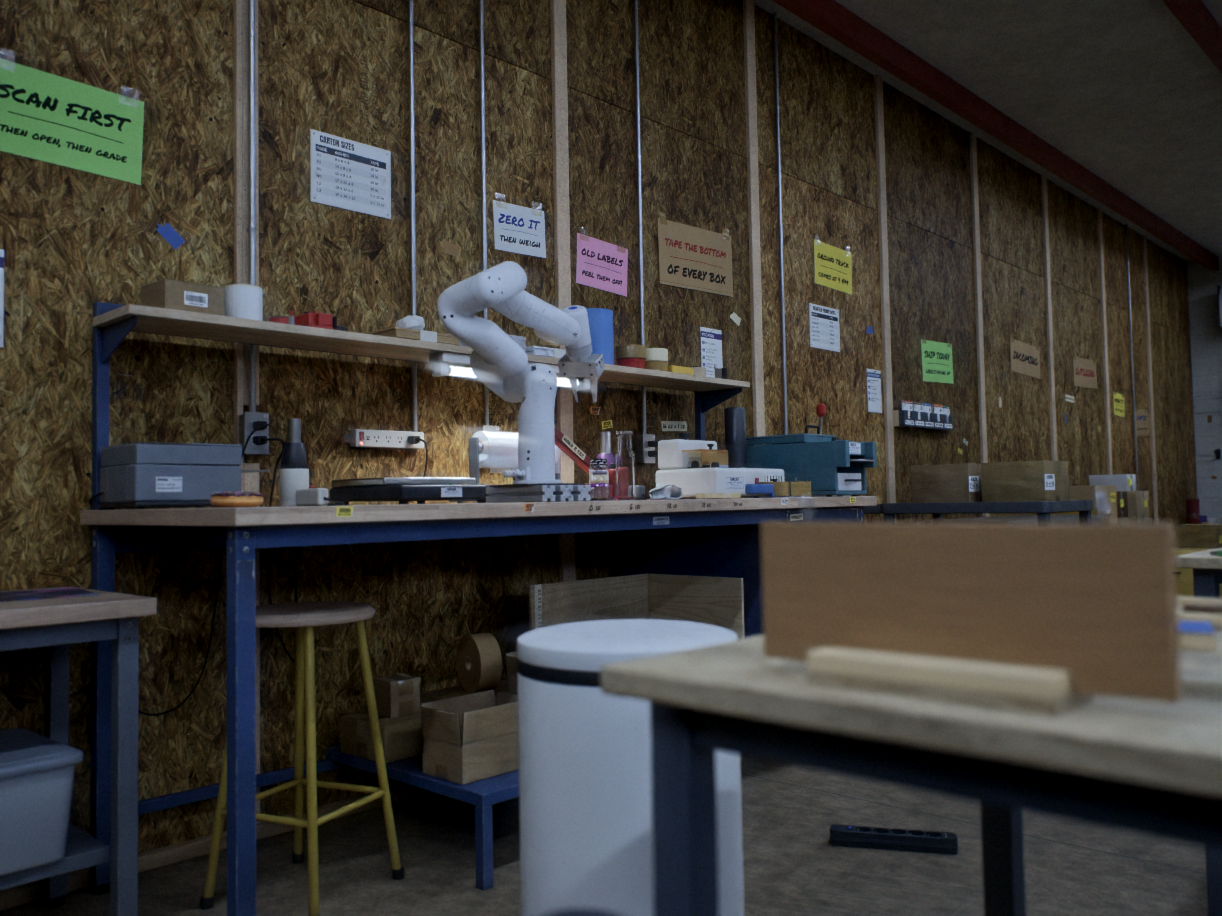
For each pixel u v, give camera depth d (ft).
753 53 15.037
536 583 11.469
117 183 8.285
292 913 7.232
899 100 18.565
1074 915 6.958
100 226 8.172
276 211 9.316
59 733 7.484
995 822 4.251
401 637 10.107
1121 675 2.056
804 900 7.300
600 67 12.645
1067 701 2.102
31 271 7.785
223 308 8.003
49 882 7.394
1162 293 30.737
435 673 10.391
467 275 10.934
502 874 7.917
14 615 6.016
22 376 7.706
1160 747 1.808
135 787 6.603
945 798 9.690
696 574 11.374
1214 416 32.349
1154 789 1.925
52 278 7.892
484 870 7.599
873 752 2.336
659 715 2.757
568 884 4.626
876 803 9.572
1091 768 1.887
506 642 11.105
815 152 16.322
